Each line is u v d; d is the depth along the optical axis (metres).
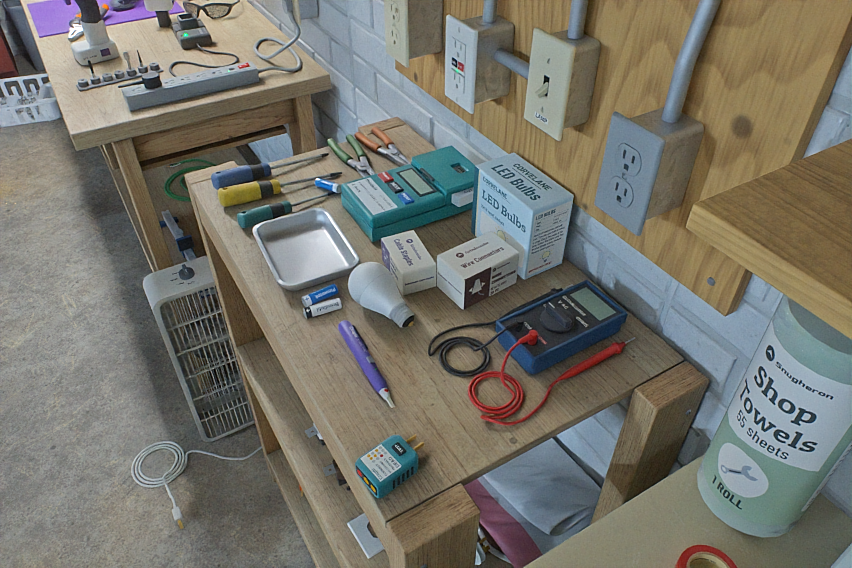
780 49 0.561
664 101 0.689
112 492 1.683
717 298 0.717
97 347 2.064
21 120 3.186
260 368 1.317
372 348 0.817
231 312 1.302
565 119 0.776
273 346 0.906
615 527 0.671
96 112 1.356
